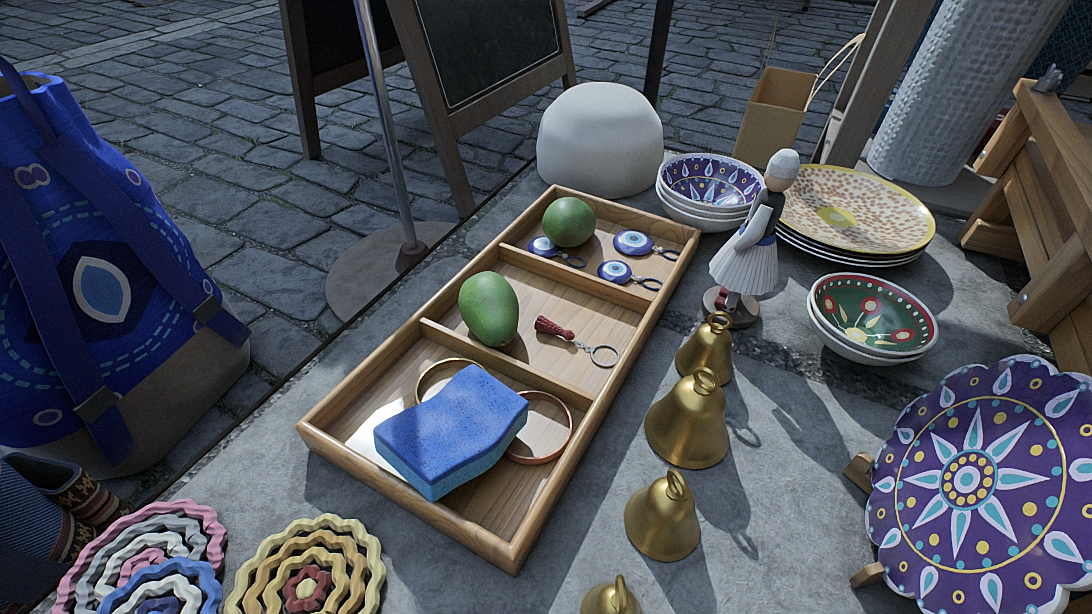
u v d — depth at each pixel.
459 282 0.511
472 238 0.624
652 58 0.984
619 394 0.453
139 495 0.642
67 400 0.545
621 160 0.648
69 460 0.585
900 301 0.488
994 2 0.651
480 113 1.066
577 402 0.421
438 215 1.109
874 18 0.920
